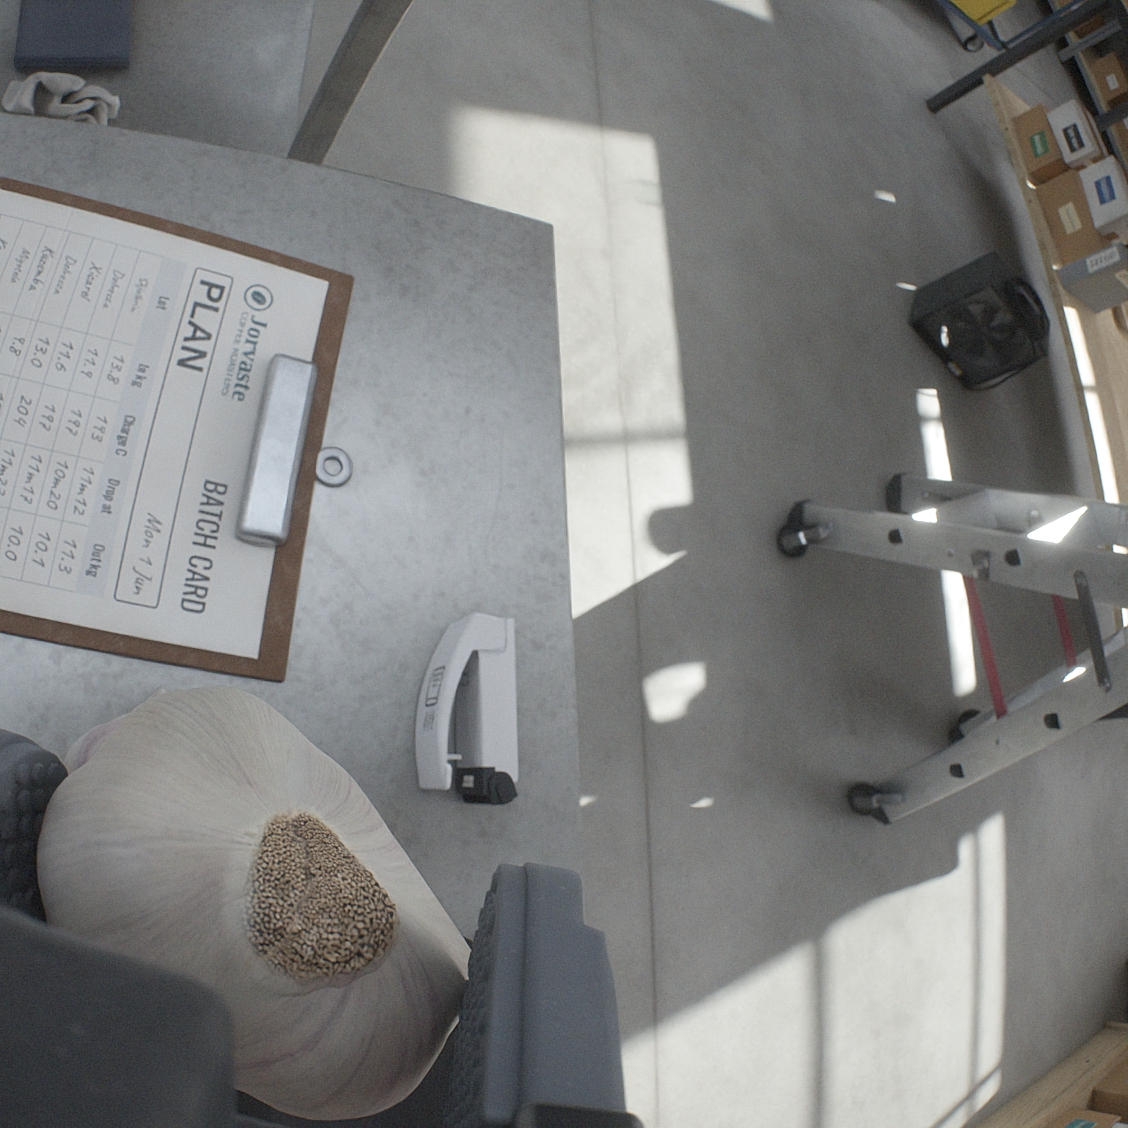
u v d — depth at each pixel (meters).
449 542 0.462
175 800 0.099
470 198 1.581
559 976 0.082
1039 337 2.116
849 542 1.701
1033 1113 1.835
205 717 0.112
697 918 1.522
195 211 0.420
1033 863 2.145
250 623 0.394
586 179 1.748
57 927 0.090
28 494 0.349
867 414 2.081
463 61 1.646
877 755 1.859
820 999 1.642
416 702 0.434
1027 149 2.442
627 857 1.472
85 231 0.382
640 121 1.880
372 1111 0.101
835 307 2.108
